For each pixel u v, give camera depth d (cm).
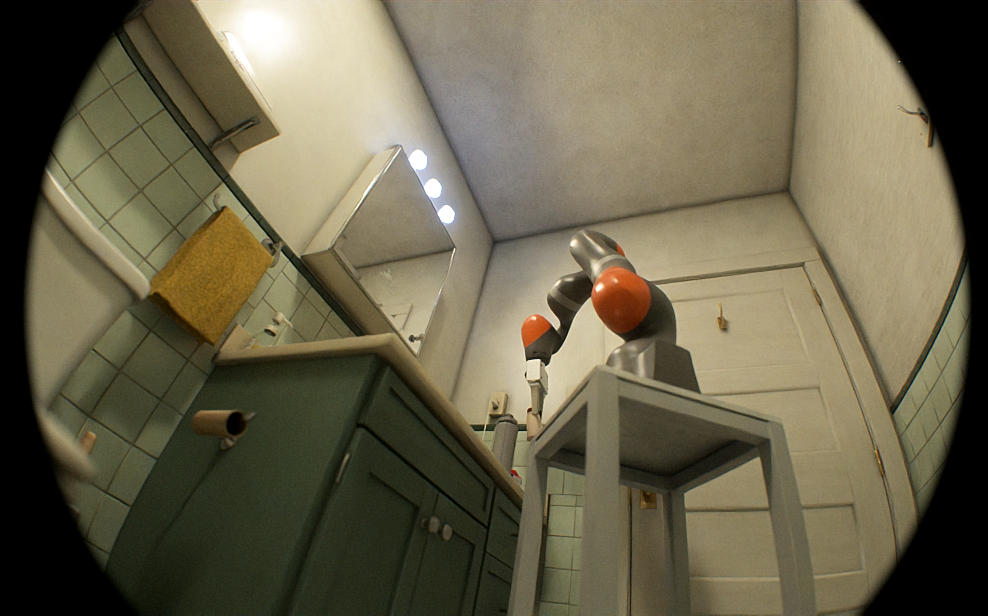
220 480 69.5
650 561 130.9
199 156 97.0
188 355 90.6
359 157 160.5
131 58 78.9
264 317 112.1
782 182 219.6
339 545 60.9
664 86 196.0
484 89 213.3
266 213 117.1
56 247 52.2
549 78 203.6
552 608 130.6
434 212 184.8
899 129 104.2
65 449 18.5
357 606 63.1
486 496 112.7
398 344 77.8
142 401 79.4
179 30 84.0
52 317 51.2
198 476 72.2
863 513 114.2
